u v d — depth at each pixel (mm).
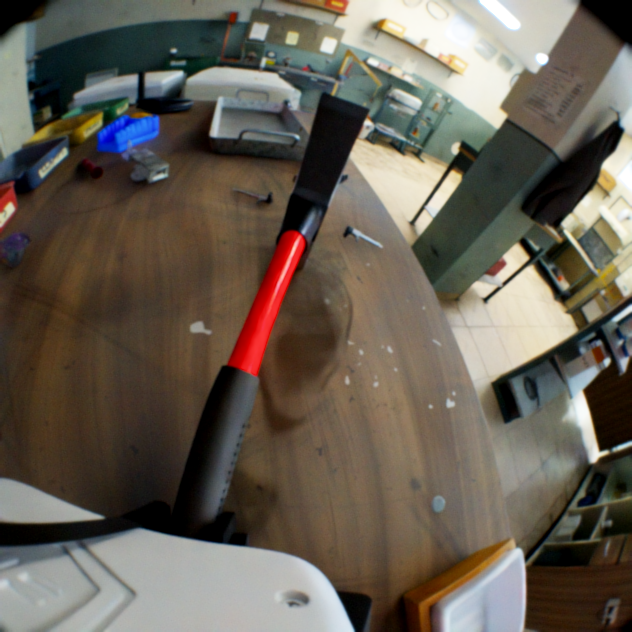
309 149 123
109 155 252
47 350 124
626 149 1136
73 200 193
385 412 181
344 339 203
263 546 115
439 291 1598
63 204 186
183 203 232
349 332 208
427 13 1460
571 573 443
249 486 132
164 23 1270
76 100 547
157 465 121
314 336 194
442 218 1369
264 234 238
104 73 1570
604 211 1821
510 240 1183
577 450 1472
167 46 1651
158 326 163
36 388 109
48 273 148
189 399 147
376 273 256
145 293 171
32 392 107
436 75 2572
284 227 150
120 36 1150
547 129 582
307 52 2264
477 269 1421
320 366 183
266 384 167
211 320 178
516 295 2280
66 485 92
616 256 1987
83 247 171
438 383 210
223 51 1879
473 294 1910
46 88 1060
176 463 125
